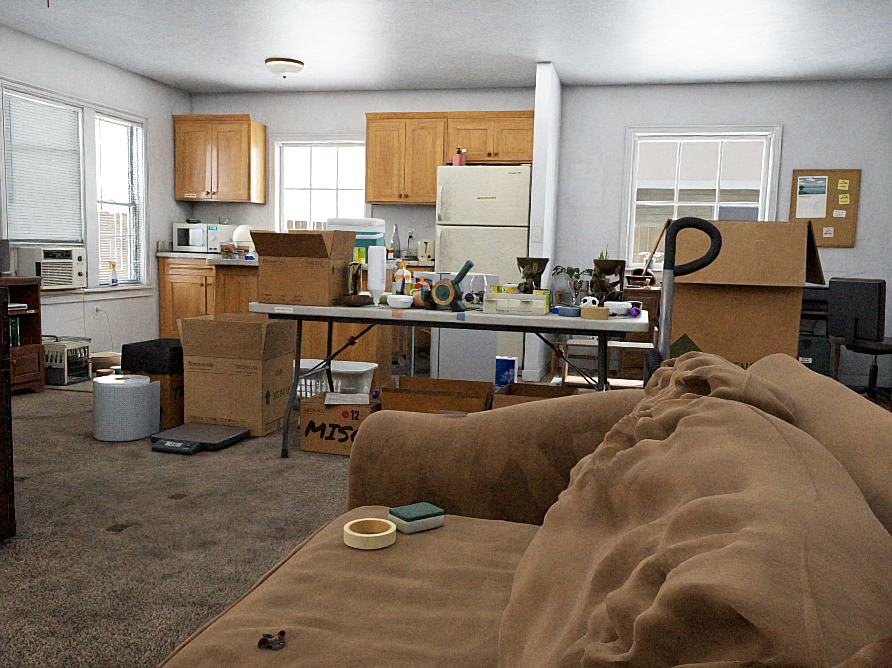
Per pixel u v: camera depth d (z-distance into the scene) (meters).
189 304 7.234
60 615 2.158
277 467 3.637
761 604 0.453
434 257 6.868
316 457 3.825
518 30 5.147
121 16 5.110
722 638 0.456
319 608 1.204
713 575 0.487
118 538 2.723
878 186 6.324
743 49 5.470
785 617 0.445
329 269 3.588
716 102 6.544
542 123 6.019
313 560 1.383
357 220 5.079
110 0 4.777
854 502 0.666
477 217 6.336
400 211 7.289
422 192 6.891
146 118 6.985
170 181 7.417
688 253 3.221
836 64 5.826
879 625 0.470
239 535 2.778
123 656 1.953
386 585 1.287
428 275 5.211
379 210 7.336
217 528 2.849
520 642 0.789
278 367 4.342
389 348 5.418
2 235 5.489
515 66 6.148
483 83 6.806
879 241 6.363
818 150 6.400
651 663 0.484
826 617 0.454
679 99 6.610
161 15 5.057
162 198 7.309
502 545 1.466
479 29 5.149
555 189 6.724
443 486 1.731
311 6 4.764
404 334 6.769
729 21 4.830
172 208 7.471
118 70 6.614
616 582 0.645
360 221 5.076
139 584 2.366
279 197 7.632
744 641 0.446
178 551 2.621
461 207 6.359
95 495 3.171
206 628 1.156
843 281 5.596
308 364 5.207
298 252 3.597
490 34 5.260
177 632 2.092
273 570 1.363
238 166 7.279
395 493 1.756
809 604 0.458
